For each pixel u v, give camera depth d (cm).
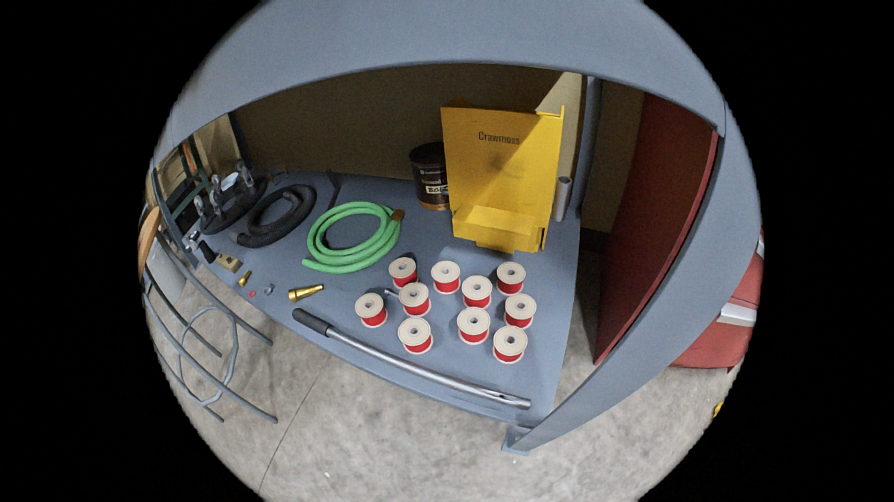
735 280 6.7
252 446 50.0
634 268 54.1
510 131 51.8
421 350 54.1
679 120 32.1
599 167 75.0
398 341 57.0
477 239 66.4
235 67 7.8
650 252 45.7
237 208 99.9
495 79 69.2
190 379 61.3
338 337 55.4
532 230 66.8
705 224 6.5
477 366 51.9
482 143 56.0
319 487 45.1
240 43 6.6
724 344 38.5
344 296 66.3
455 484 48.5
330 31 6.1
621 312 56.3
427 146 84.5
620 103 58.8
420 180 81.0
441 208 86.4
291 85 8.0
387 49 6.2
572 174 80.6
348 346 56.4
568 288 62.9
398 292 66.2
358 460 53.1
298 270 73.7
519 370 50.3
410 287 61.3
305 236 84.4
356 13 5.5
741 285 28.2
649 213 49.2
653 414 51.4
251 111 109.9
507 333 51.6
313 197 96.1
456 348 55.0
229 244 86.4
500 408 45.3
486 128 53.3
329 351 56.0
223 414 55.5
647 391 57.2
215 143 144.6
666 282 8.9
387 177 105.2
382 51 6.3
